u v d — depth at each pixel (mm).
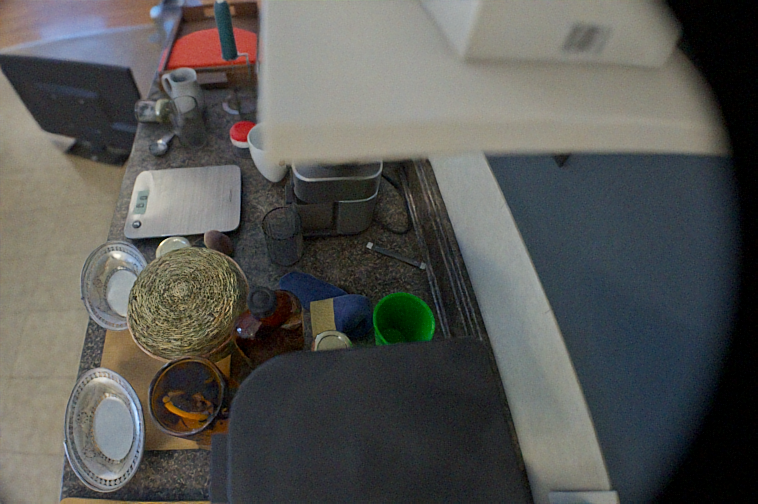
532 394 403
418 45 166
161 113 816
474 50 156
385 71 154
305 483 250
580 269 320
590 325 310
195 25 1098
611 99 150
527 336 411
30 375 1399
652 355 242
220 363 559
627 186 260
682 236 214
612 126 146
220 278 503
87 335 580
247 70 904
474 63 160
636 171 250
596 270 300
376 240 688
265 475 252
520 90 150
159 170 753
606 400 289
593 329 306
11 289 1605
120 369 550
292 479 251
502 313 465
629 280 264
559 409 354
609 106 147
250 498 244
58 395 1364
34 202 1886
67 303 1577
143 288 492
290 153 146
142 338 462
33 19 3119
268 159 148
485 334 506
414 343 306
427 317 506
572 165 320
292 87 147
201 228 676
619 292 275
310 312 610
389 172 781
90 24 2969
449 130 143
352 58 159
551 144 153
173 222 682
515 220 423
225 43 745
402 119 138
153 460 487
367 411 277
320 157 149
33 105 1920
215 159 795
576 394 324
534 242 389
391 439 266
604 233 288
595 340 303
